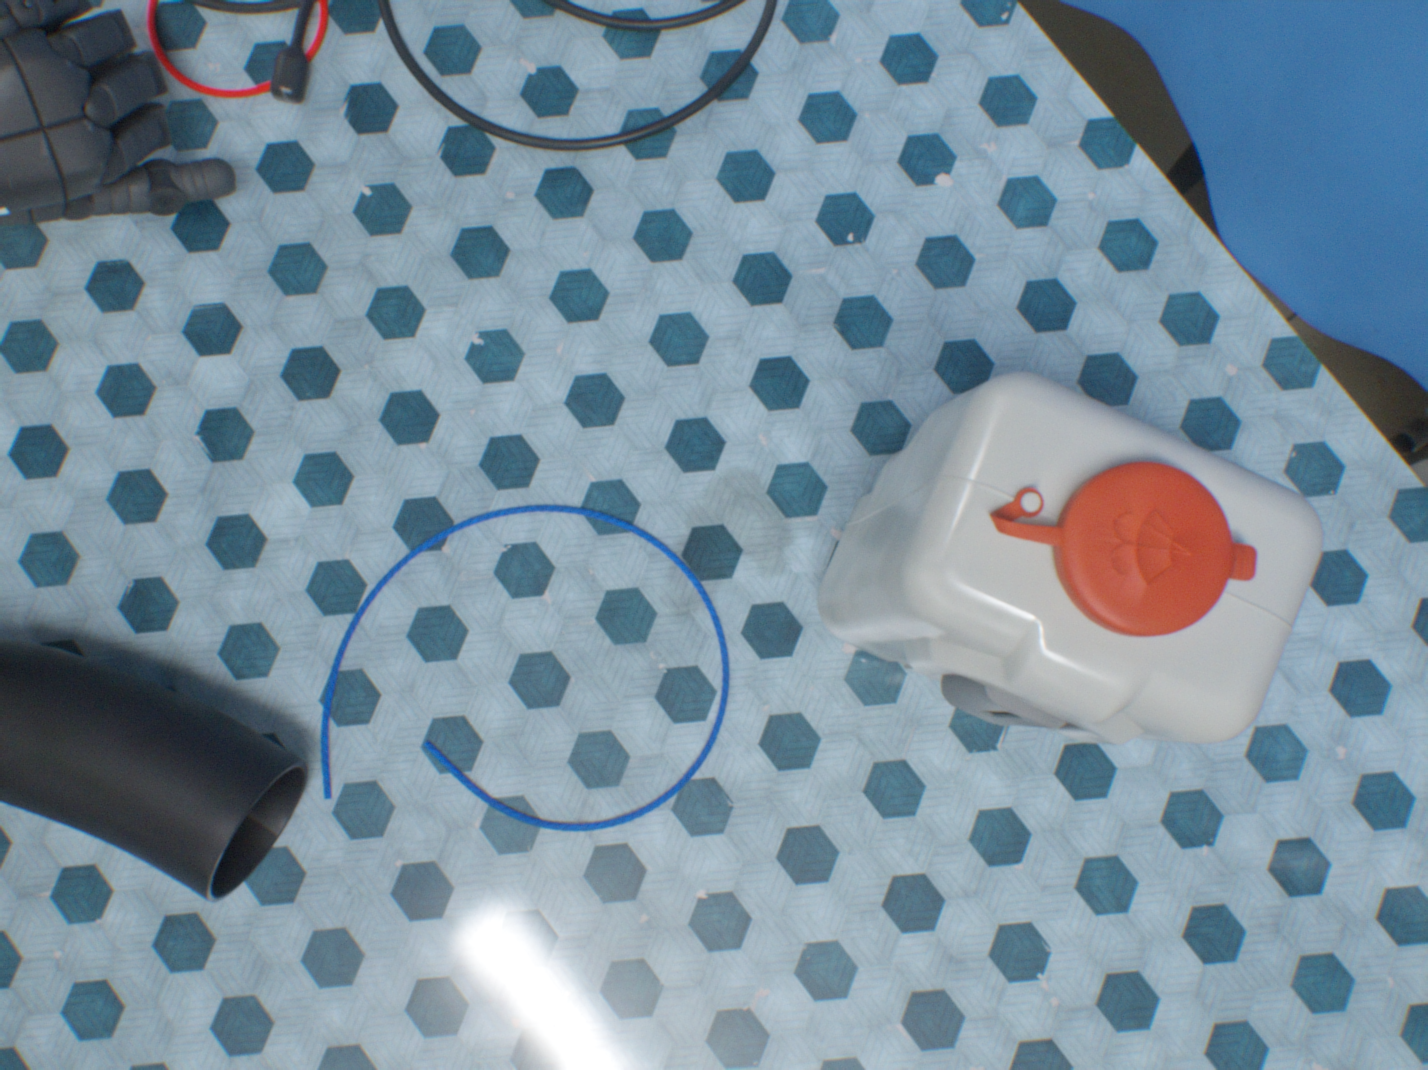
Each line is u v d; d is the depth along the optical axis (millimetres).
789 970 636
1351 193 576
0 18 565
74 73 579
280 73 672
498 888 641
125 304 676
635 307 674
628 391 669
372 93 688
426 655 654
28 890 643
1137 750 647
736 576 658
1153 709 488
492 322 673
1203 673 483
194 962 638
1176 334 670
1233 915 638
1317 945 636
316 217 680
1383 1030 631
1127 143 682
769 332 672
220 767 588
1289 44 578
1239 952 636
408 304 675
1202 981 634
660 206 680
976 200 679
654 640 654
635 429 667
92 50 593
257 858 634
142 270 678
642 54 689
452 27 692
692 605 656
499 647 655
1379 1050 630
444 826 645
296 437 667
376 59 690
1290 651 652
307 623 656
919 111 685
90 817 590
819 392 668
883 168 681
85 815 590
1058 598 480
